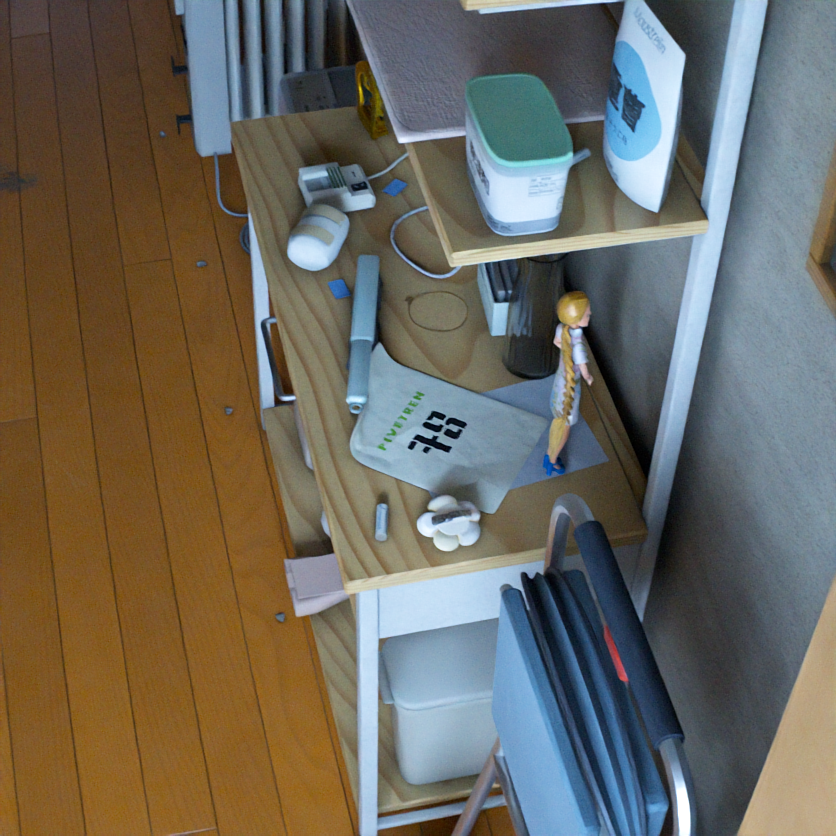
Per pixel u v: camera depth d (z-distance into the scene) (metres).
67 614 2.730
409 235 2.366
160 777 2.516
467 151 1.646
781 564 1.700
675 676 2.120
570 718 1.510
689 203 1.650
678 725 1.444
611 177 1.675
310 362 2.179
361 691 2.125
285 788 2.512
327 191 2.368
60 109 3.728
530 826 1.731
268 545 2.851
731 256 1.711
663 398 2.007
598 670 1.553
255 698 2.628
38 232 3.418
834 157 1.375
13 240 3.398
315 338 2.211
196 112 3.338
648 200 1.630
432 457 2.066
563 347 1.864
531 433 2.099
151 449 2.999
